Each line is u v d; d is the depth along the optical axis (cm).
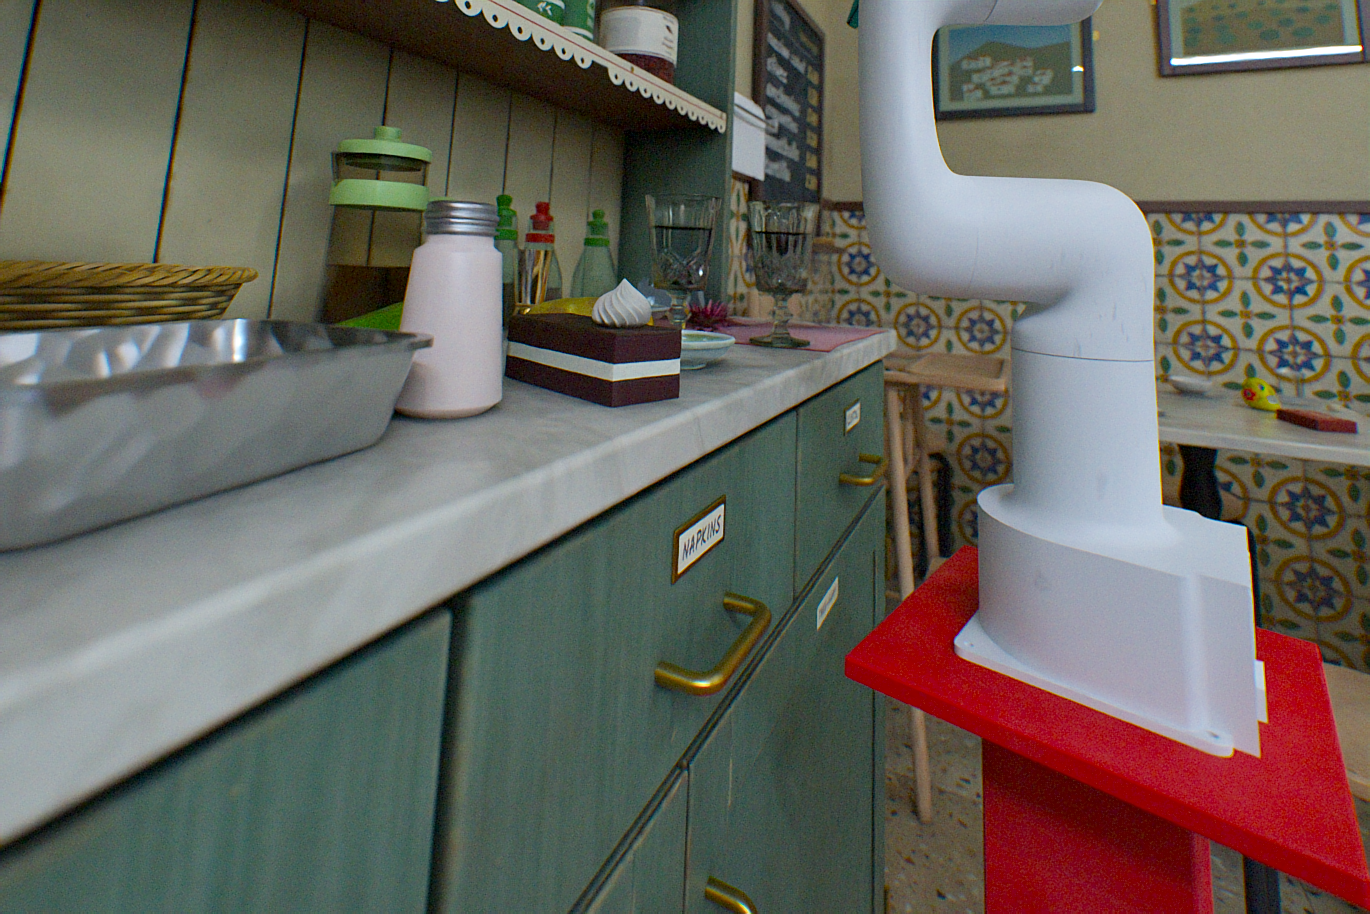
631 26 97.1
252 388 22.3
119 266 49.3
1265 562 182.9
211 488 21.7
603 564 31.8
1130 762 31.2
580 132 104.8
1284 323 188.5
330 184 67.0
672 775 38.4
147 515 20.4
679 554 38.1
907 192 41.5
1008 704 35.0
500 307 36.3
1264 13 200.1
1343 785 30.3
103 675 13.7
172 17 54.9
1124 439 38.6
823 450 65.4
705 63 112.0
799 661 57.2
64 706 13.2
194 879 16.2
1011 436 213.2
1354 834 27.6
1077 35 221.0
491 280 35.5
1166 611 33.9
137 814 15.2
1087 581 36.1
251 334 33.2
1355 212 184.6
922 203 41.1
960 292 42.3
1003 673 37.7
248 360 21.8
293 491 22.9
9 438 16.8
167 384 19.2
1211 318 195.7
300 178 64.2
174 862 15.8
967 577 49.5
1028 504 41.0
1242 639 32.8
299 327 32.6
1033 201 41.3
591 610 30.8
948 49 238.1
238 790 17.1
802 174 208.2
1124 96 213.5
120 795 15.1
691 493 40.1
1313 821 28.2
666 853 36.3
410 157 61.6
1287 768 31.2
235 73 59.2
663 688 36.5
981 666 38.3
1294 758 31.9
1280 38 197.6
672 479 38.5
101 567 17.0
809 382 57.8
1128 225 40.8
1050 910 36.1
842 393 72.4
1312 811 28.7
